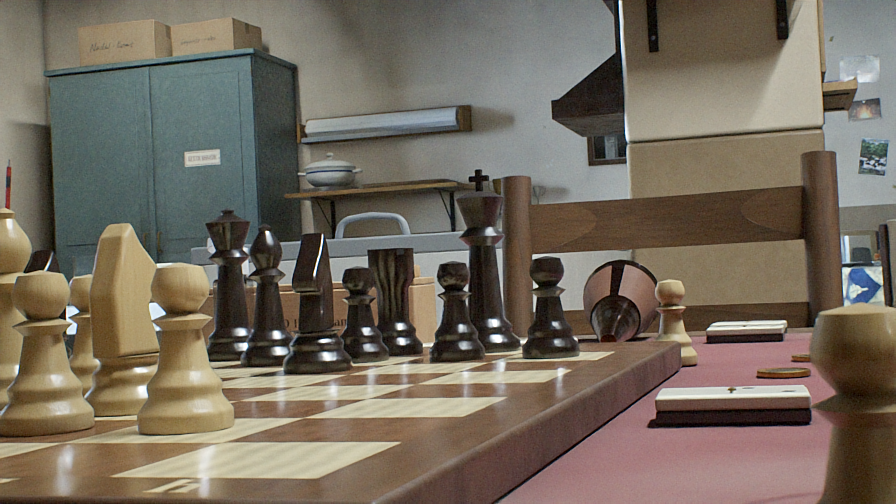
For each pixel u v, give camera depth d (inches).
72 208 245.08
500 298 21.96
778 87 93.36
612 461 12.26
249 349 21.09
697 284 95.03
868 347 6.37
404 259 22.28
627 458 12.41
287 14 255.01
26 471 9.66
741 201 48.75
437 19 245.50
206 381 11.84
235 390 16.32
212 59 237.37
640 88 96.41
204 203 236.57
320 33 252.83
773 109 93.46
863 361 6.38
